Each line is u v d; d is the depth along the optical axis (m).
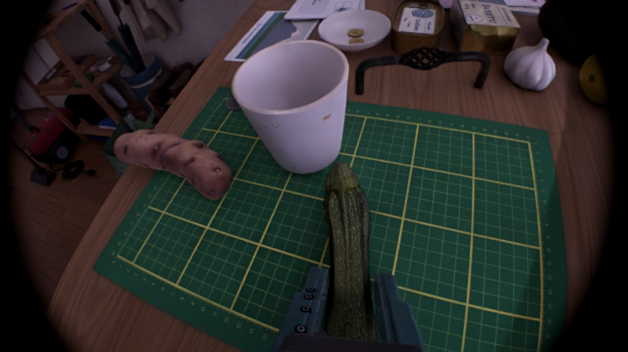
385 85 0.294
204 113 0.308
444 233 0.189
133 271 0.206
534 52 0.241
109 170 1.496
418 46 0.306
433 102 0.269
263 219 0.217
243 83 0.198
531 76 0.242
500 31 0.274
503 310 0.154
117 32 1.244
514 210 0.190
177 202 0.240
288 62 0.218
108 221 0.241
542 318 0.145
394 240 0.192
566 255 0.166
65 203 1.400
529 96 0.256
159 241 0.219
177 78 1.195
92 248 0.226
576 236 0.171
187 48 1.244
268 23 0.419
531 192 0.195
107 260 0.214
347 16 0.365
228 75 0.350
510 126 0.235
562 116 0.235
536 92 0.258
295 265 0.192
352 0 0.414
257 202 0.228
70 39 1.343
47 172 1.527
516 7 0.352
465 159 0.222
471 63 0.297
